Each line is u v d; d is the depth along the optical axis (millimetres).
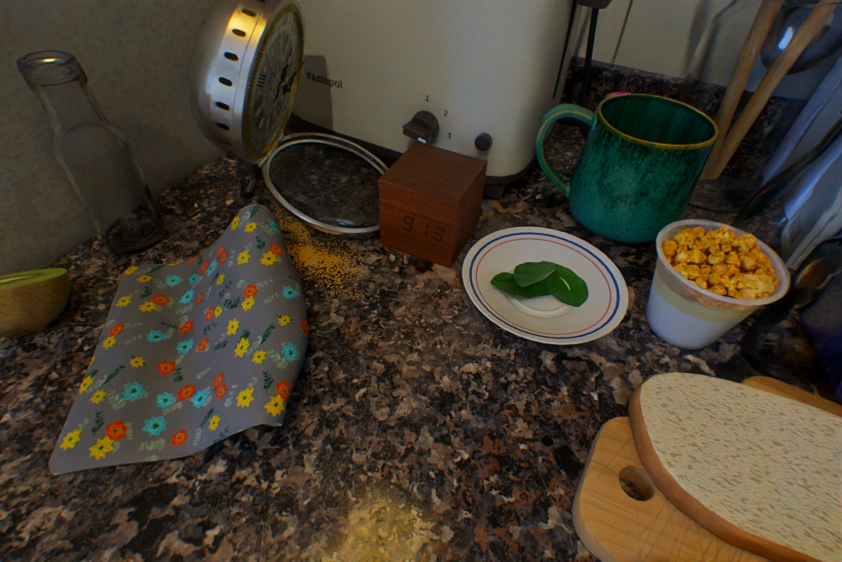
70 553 233
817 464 243
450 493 256
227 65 302
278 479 259
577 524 240
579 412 293
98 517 244
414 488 257
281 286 308
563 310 344
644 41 529
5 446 269
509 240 384
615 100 390
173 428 273
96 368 294
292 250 387
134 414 272
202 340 311
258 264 314
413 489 257
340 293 355
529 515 250
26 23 314
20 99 322
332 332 329
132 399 278
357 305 347
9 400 288
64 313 334
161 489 254
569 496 257
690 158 339
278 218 415
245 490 254
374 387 300
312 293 354
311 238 398
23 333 314
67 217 374
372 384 301
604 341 332
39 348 313
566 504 254
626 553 224
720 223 430
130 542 236
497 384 304
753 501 229
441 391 299
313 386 299
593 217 388
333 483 258
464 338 329
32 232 355
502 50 355
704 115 371
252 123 341
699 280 289
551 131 487
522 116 391
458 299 355
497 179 428
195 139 455
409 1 361
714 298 282
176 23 399
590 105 578
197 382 290
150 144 415
